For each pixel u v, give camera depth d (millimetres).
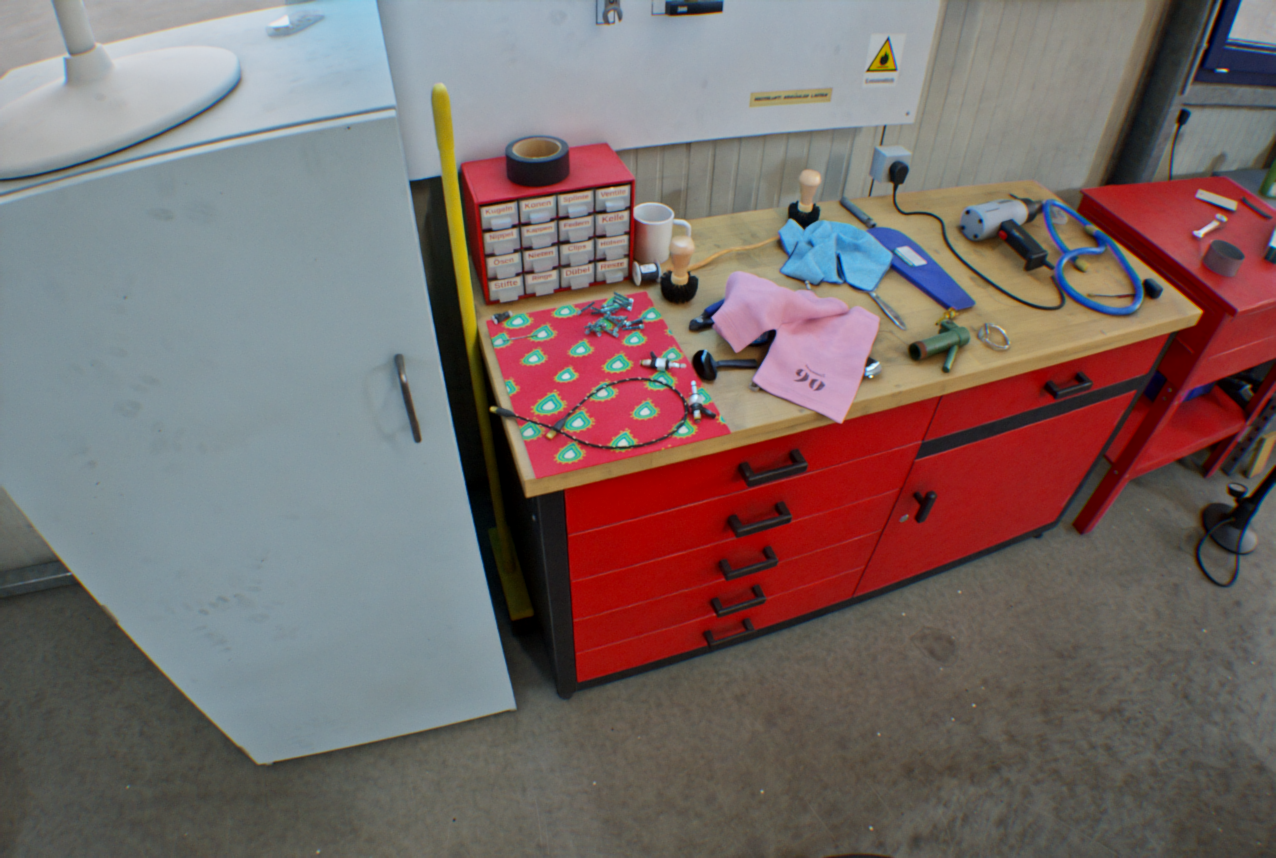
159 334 729
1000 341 1276
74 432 769
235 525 952
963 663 1707
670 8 1166
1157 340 1419
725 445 1125
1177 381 1562
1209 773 1425
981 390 1298
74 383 728
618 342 1254
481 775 1524
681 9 1172
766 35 1302
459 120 1247
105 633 1721
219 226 676
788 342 1211
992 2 1554
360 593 1134
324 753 1541
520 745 1578
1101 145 1986
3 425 727
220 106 700
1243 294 1401
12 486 784
